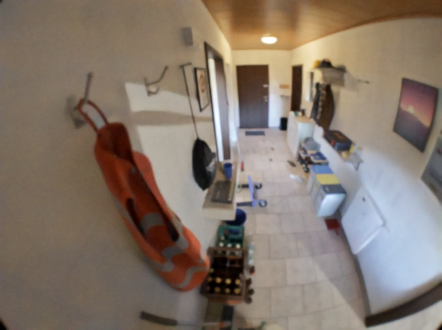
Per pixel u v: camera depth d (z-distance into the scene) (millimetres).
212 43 1271
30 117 94
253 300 1059
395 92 637
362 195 1141
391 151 801
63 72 137
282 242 1593
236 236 1633
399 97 603
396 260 498
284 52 3398
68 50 129
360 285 812
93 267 191
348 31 968
